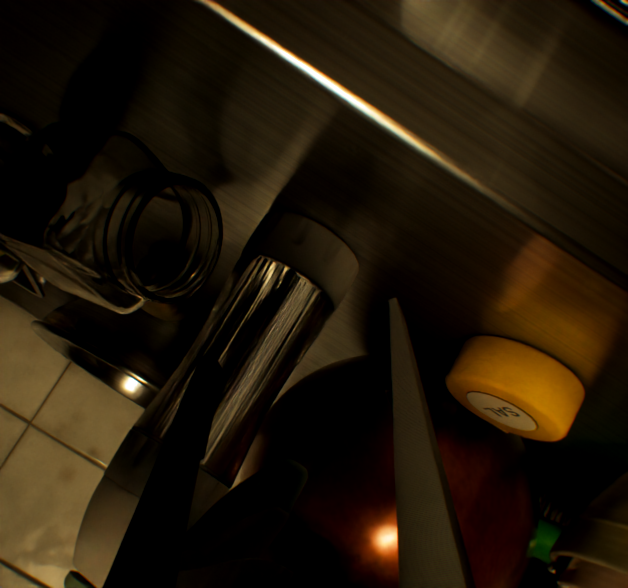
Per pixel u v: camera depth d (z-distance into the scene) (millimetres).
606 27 346
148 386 687
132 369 686
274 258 391
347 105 289
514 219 295
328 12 290
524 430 418
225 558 324
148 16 308
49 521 910
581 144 335
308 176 356
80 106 430
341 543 436
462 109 293
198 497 367
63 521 913
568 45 341
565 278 313
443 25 332
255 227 449
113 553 353
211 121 360
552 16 342
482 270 345
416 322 444
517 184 292
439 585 113
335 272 395
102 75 380
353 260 403
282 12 287
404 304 430
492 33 336
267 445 487
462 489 435
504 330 389
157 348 709
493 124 295
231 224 466
